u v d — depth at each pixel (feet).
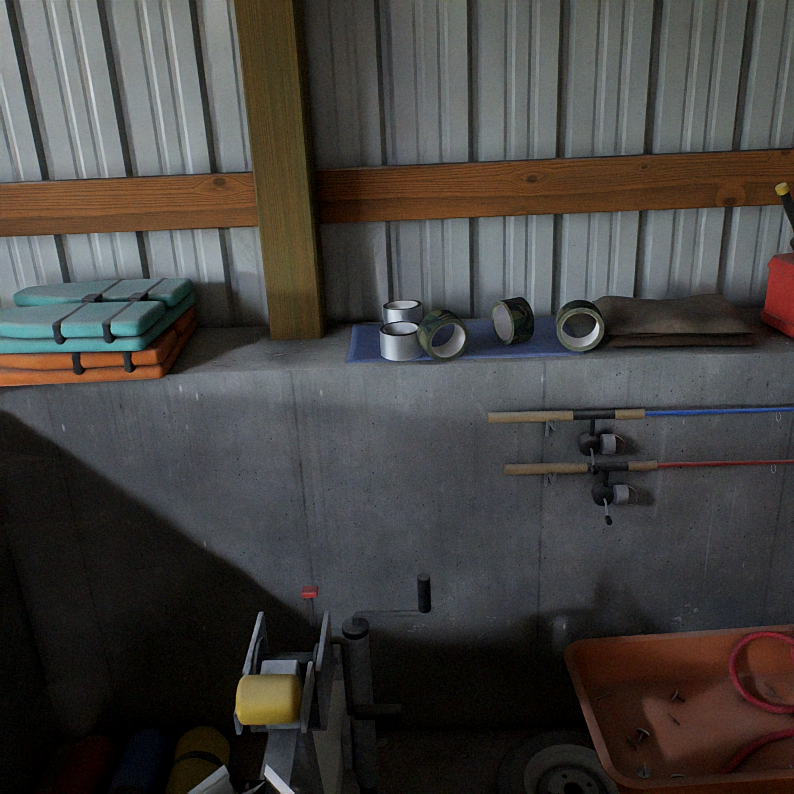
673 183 7.067
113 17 6.793
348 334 7.264
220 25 6.757
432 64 6.845
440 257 7.480
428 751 7.731
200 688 7.821
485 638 7.533
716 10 6.653
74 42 6.829
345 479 6.911
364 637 5.770
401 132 7.061
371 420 6.694
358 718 5.052
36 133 7.147
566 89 6.961
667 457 6.778
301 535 7.134
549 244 7.416
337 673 6.680
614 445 6.488
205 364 6.717
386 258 7.492
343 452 6.812
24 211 7.257
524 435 6.722
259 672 4.591
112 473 6.927
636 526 7.041
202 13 6.781
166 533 7.150
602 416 6.426
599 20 6.700
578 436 6.717
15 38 6.842
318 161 7.167
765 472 6.817
